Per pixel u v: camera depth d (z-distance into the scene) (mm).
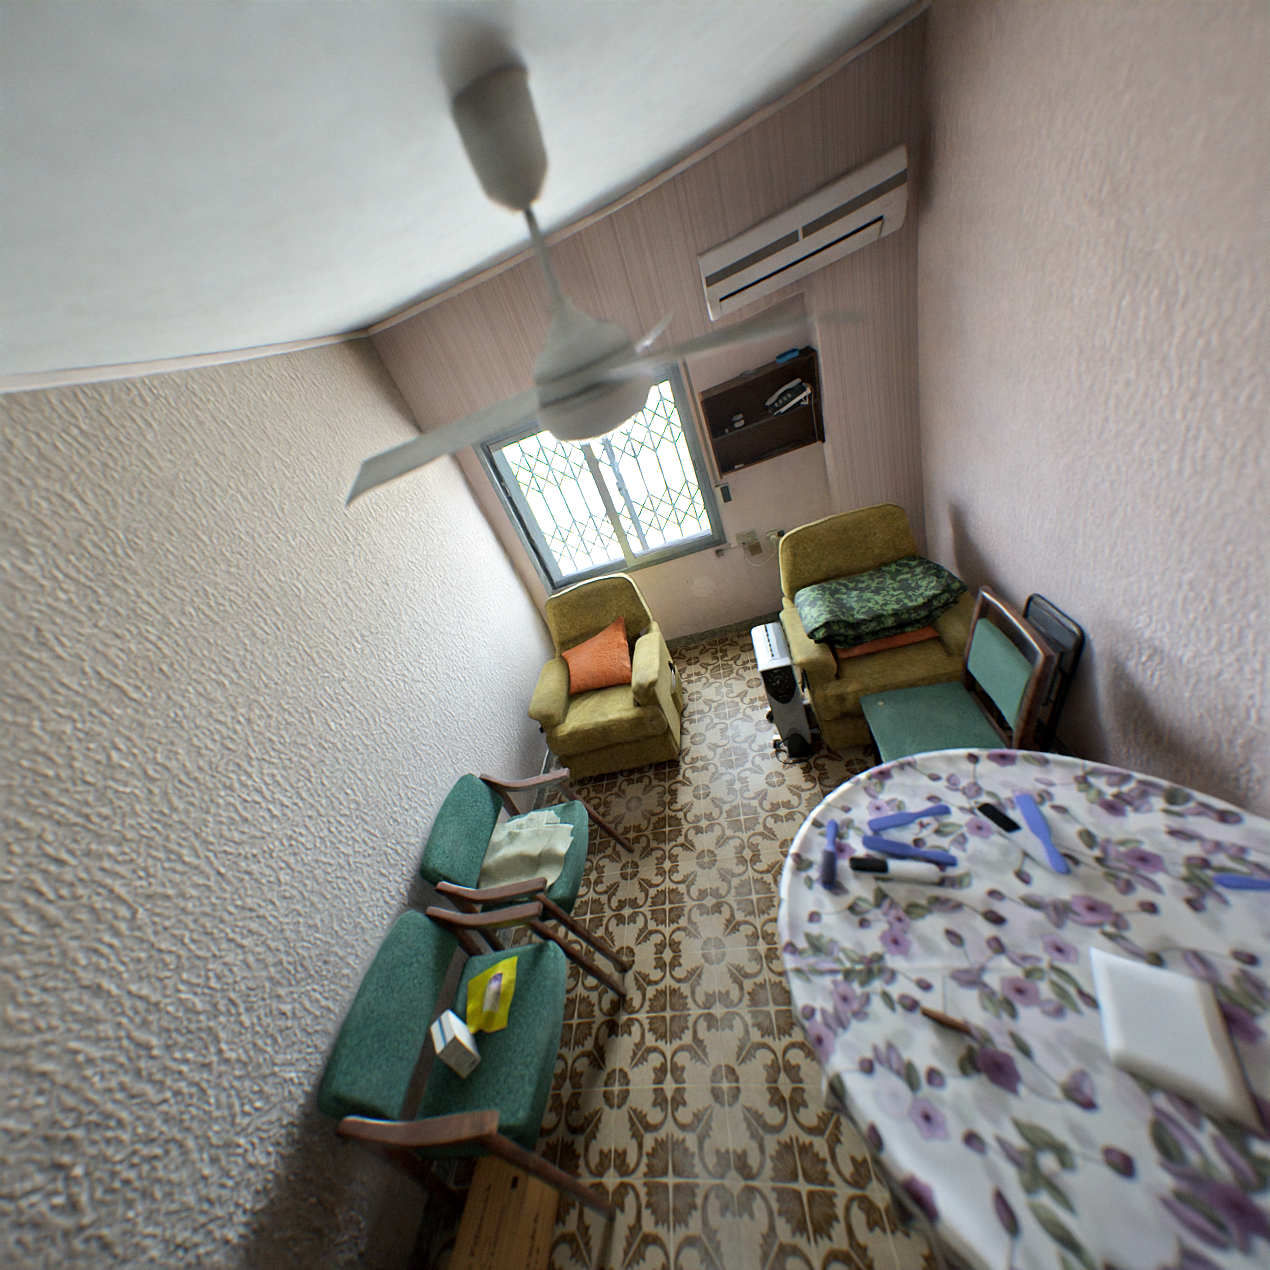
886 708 2366
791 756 2878
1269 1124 1096
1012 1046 1226
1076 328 1698
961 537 2786
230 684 1708
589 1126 2011
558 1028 1874
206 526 1782
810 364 2956
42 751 1319
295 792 1812
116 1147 1321
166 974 1426
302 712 1907
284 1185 1597
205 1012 1483
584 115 1227
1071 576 1995
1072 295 1691
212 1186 1458
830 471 3225
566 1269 1802
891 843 1566
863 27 2043
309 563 2109
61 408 1550
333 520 2291
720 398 3153
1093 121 1549
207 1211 1446
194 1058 1452
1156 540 1600
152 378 1786
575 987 2378
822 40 1842
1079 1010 1241
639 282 2692
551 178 1584
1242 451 1327
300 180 913
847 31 1944
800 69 2055
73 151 673
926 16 2251
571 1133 2018
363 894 1965
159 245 965
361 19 633
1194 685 1637
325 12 604
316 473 2280
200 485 1807
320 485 2281
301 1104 1658
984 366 2203
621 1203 1848
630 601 3357
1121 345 1559
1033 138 1757
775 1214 1717
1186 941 1284
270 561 1954
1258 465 1305
